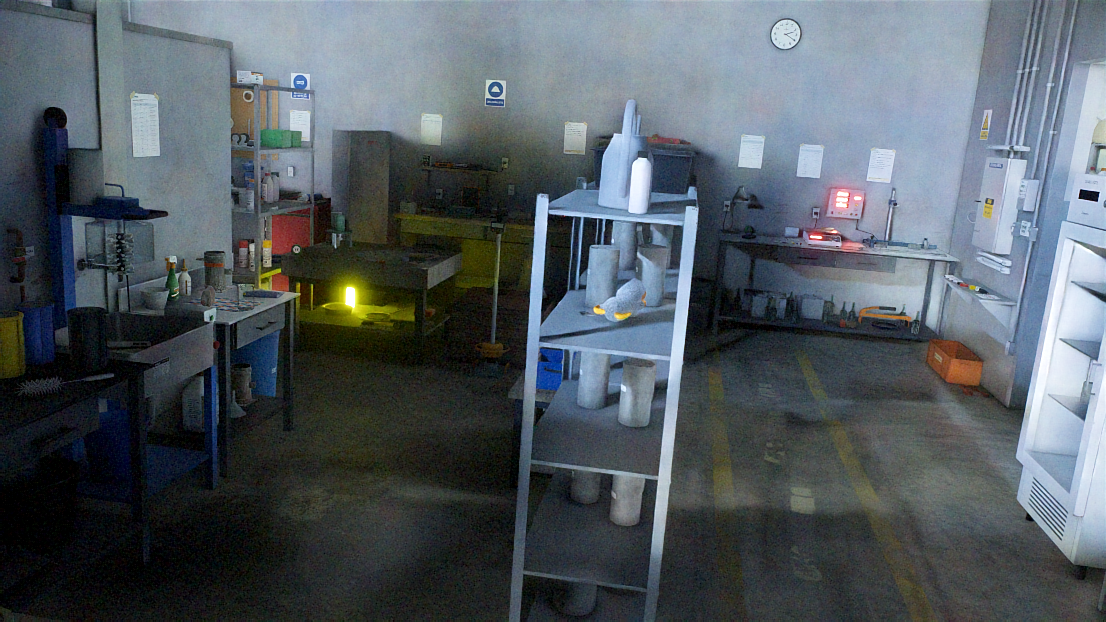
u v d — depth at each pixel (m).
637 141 2.383
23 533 2.995
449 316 6.291
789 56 7.814
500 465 4.521
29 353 3.087
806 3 7.702
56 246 3.557
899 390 6.428
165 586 3.190
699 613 3.264
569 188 8.385
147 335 3.924
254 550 3.489
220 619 3.014
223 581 3.253
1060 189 5.827
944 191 7.822
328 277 6.130
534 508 4.048
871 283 8.089
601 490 3.048
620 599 3.062
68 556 3.012
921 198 7.867
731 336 7.765
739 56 7.885
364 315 6.629
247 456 4.408
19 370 2.967
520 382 4.299
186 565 3.342
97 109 3.822
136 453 3.228
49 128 3.457
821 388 6.337
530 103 8.285
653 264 2.855
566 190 8.393
